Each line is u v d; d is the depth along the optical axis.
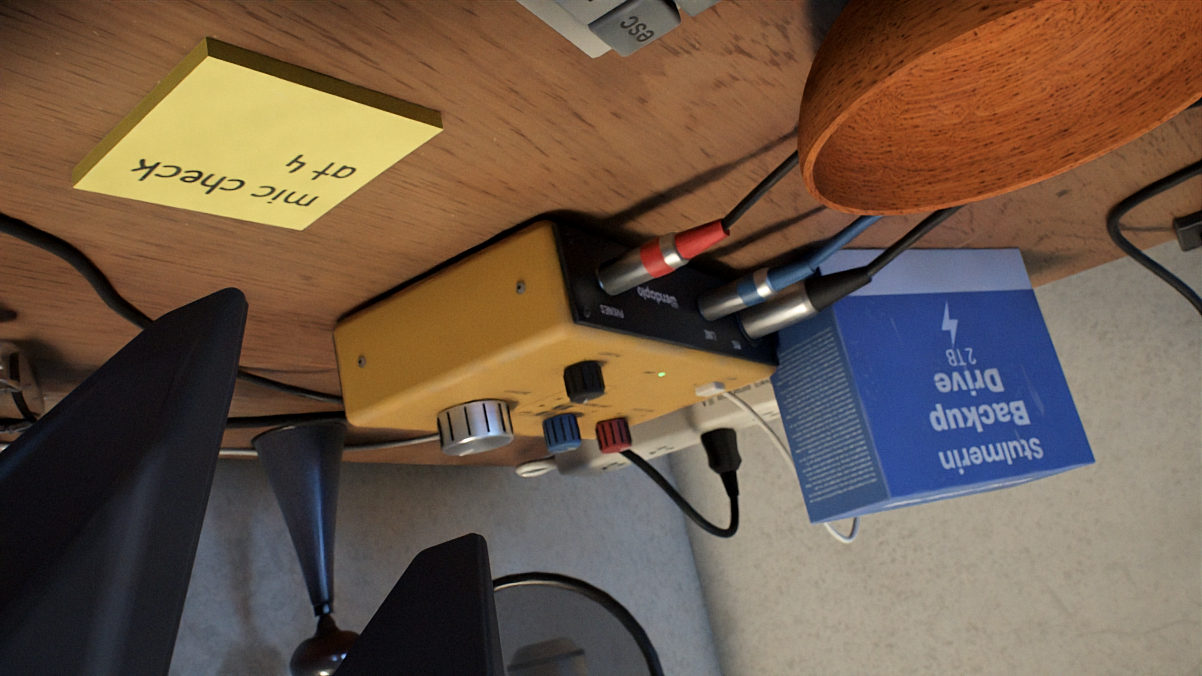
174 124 0.276
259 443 0.620
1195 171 0.517
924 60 0.232
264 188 0.320
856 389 0.492
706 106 0.345
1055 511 0.989
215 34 0.253
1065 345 1.003
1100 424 0.978
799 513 1.126
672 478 1.209
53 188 0.304
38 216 0.317
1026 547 0.998
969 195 0.331
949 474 0.502
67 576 0.084
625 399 0.508
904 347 0.518
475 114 0.316
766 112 0.359
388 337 0.432
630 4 0.229
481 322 0.404
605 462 0.765
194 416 0.108
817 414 0.516
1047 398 0.558
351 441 0.687
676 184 0.401
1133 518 0.953
